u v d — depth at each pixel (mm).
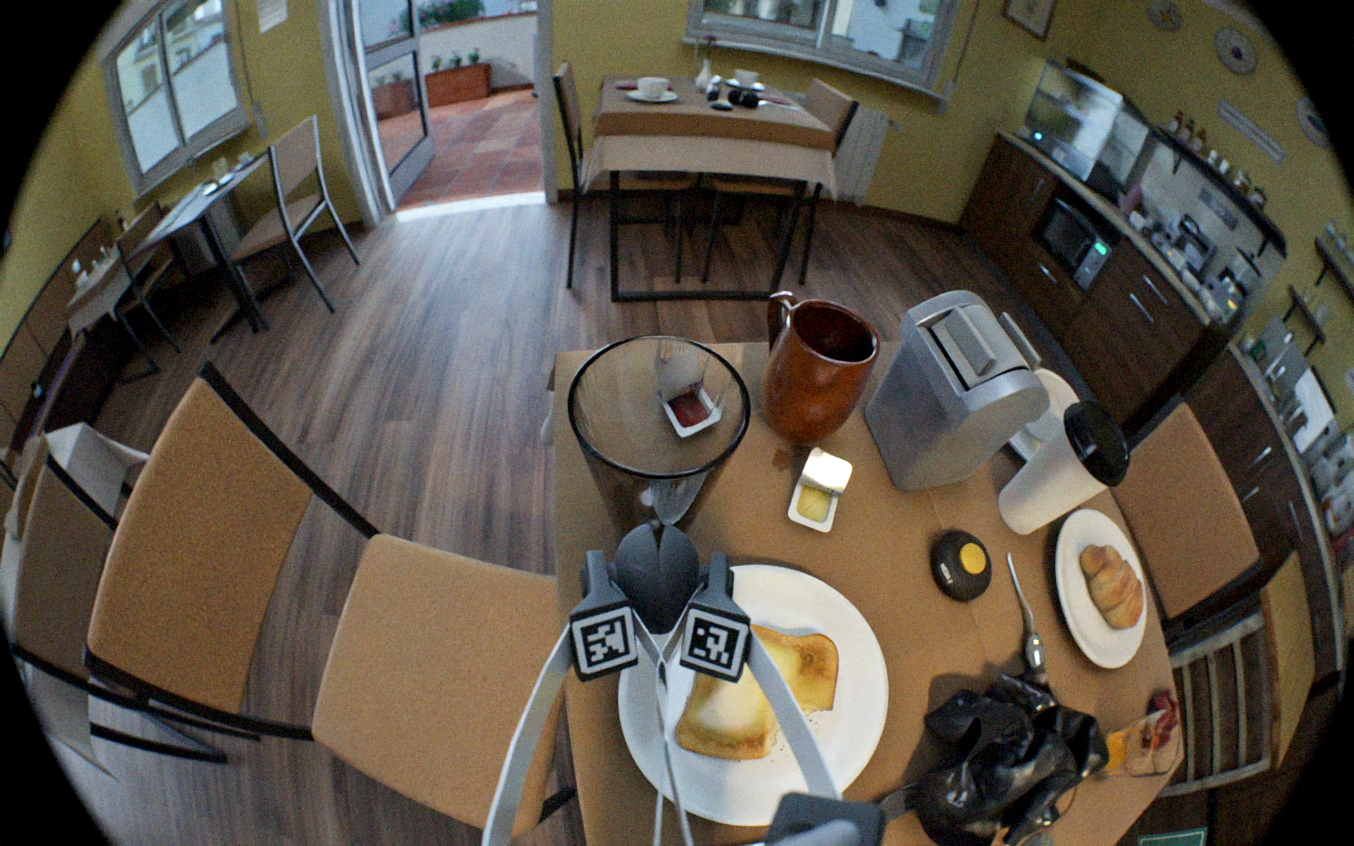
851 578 352
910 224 2491
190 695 211
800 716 85
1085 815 191
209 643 266
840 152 1977
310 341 1448
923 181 2236
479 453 1240
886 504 397
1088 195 1345
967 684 296
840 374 334
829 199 2339
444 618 554
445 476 1183
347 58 1210
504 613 574
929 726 275
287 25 834
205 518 293
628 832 222
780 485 400
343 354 1419
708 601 124
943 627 328
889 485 410
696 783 239
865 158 2006
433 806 389
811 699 272
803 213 2323
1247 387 699
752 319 1692
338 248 1870
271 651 774
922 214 2443
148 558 202
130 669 134
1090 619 315
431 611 556
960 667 305
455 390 1366
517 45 3538
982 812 196
